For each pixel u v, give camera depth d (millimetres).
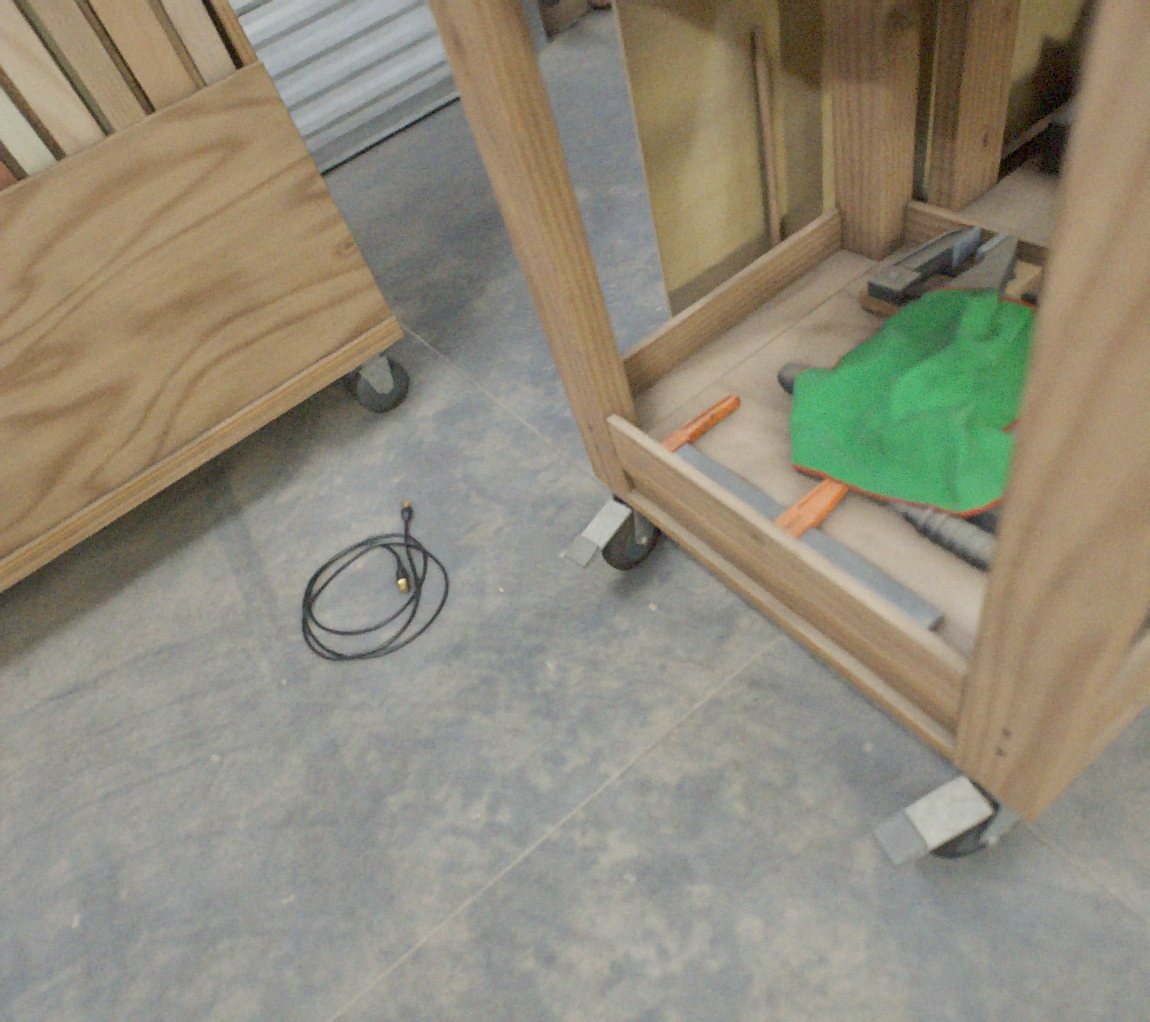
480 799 820
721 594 905
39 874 899
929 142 1088
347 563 1089
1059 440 339
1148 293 270
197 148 931
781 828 726
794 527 672
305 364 1142
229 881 833
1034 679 457
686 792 769
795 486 721
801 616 698
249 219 1002
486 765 843
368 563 1083
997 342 672
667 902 710
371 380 1236
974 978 618
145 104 1099
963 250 804
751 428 782
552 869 755
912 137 824
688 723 815
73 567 1246
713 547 768
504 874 764
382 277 1596
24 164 856
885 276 796
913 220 875
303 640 1024
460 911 752
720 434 788
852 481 682
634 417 797
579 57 2095
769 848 717
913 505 648
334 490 1203
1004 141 1193
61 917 857
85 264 925
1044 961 614
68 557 1266
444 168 1860
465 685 915
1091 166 260
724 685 831
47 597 1215
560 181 613
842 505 694
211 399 1090
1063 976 605
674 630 890
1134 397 298
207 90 908
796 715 791
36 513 1034
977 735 551
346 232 1080
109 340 980
